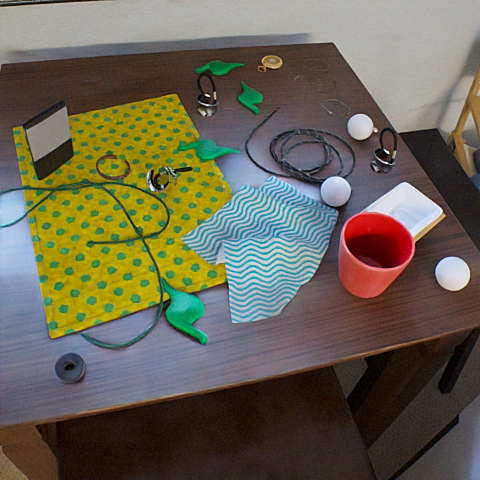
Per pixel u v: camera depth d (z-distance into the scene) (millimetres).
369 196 909
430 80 1745
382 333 705
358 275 700
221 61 1199
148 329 673
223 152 944
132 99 1058
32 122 781
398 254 745
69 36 1294
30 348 638
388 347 690
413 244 710
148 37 1358
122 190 859
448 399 1496
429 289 768
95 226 796
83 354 641
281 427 749
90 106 1028
